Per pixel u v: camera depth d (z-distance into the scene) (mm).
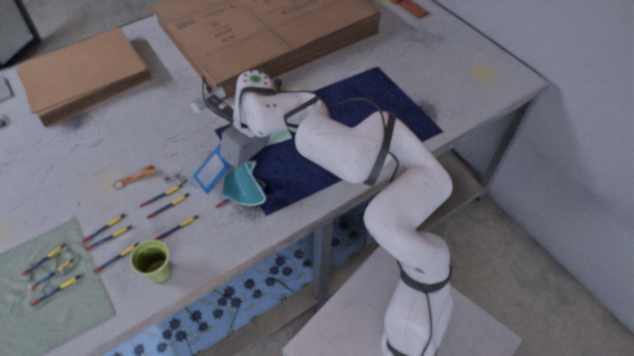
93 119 1461
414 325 772
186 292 1111
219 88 1118
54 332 1035
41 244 1176
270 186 1313
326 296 1790
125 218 1236
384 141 743
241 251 1185
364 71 1632
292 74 1615
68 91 1452
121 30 1658
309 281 1815
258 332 1684
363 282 1254
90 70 1517
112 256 1164
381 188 1333
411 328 775
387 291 1239
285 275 1828
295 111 913
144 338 1654
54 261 1147
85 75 1501
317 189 1311
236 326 1695
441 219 2031
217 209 1262
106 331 1044
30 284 1098
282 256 1875
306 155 828
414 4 1877
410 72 1638
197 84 1574
